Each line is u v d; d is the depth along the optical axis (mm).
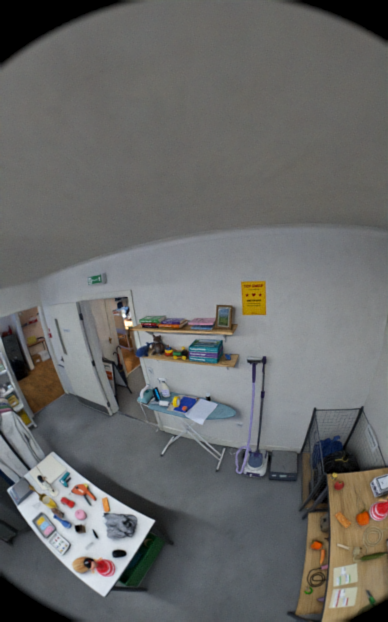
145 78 121
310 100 161
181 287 1757
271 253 1421
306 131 260
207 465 1883
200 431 2248
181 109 213
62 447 1912
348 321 1348
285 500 1286
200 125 268
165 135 290
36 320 4933
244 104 203
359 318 1306
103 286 2091
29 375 3919
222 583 521
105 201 586
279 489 1433
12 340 3748
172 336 1944
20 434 928
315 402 1634
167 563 707
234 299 1629
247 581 518
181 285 1752
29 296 2552
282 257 1402
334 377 1508
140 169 423
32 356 4670
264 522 1091
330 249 1253
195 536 1007
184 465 1892
